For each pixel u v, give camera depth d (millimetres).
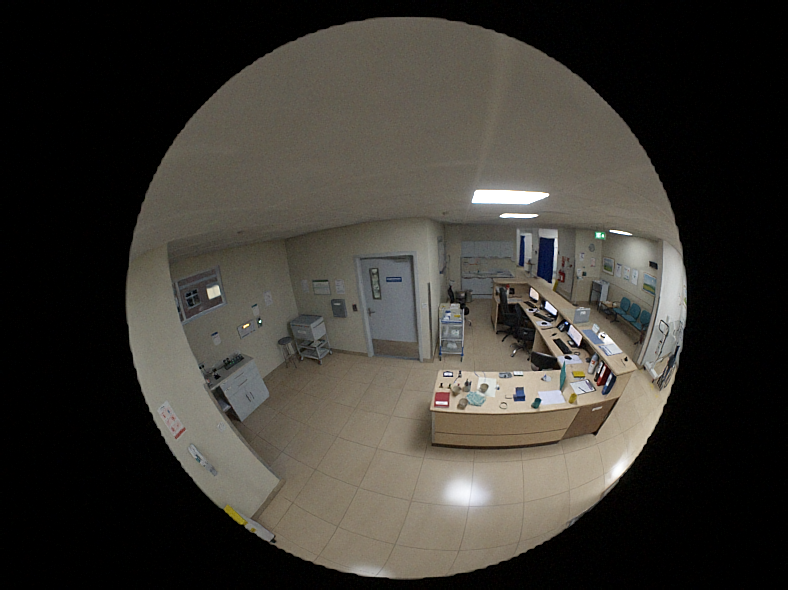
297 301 4311
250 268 3093
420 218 3081
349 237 3492
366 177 835
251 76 76
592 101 97
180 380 706
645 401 1205
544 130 329
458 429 1875
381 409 2774
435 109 323
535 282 4502
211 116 107
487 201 1662
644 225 1051
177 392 640
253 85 107
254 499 870
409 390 3154
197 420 744
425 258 3263
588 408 1396
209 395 951
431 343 3715
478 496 1319
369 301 3907
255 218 1167
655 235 1263
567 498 800
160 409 360
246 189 583
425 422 2481
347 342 4253
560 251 6479
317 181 764
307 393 3094
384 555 670
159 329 585
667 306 1393
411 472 1747
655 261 2079
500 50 91
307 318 3983
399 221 3181
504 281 4787
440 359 3843
